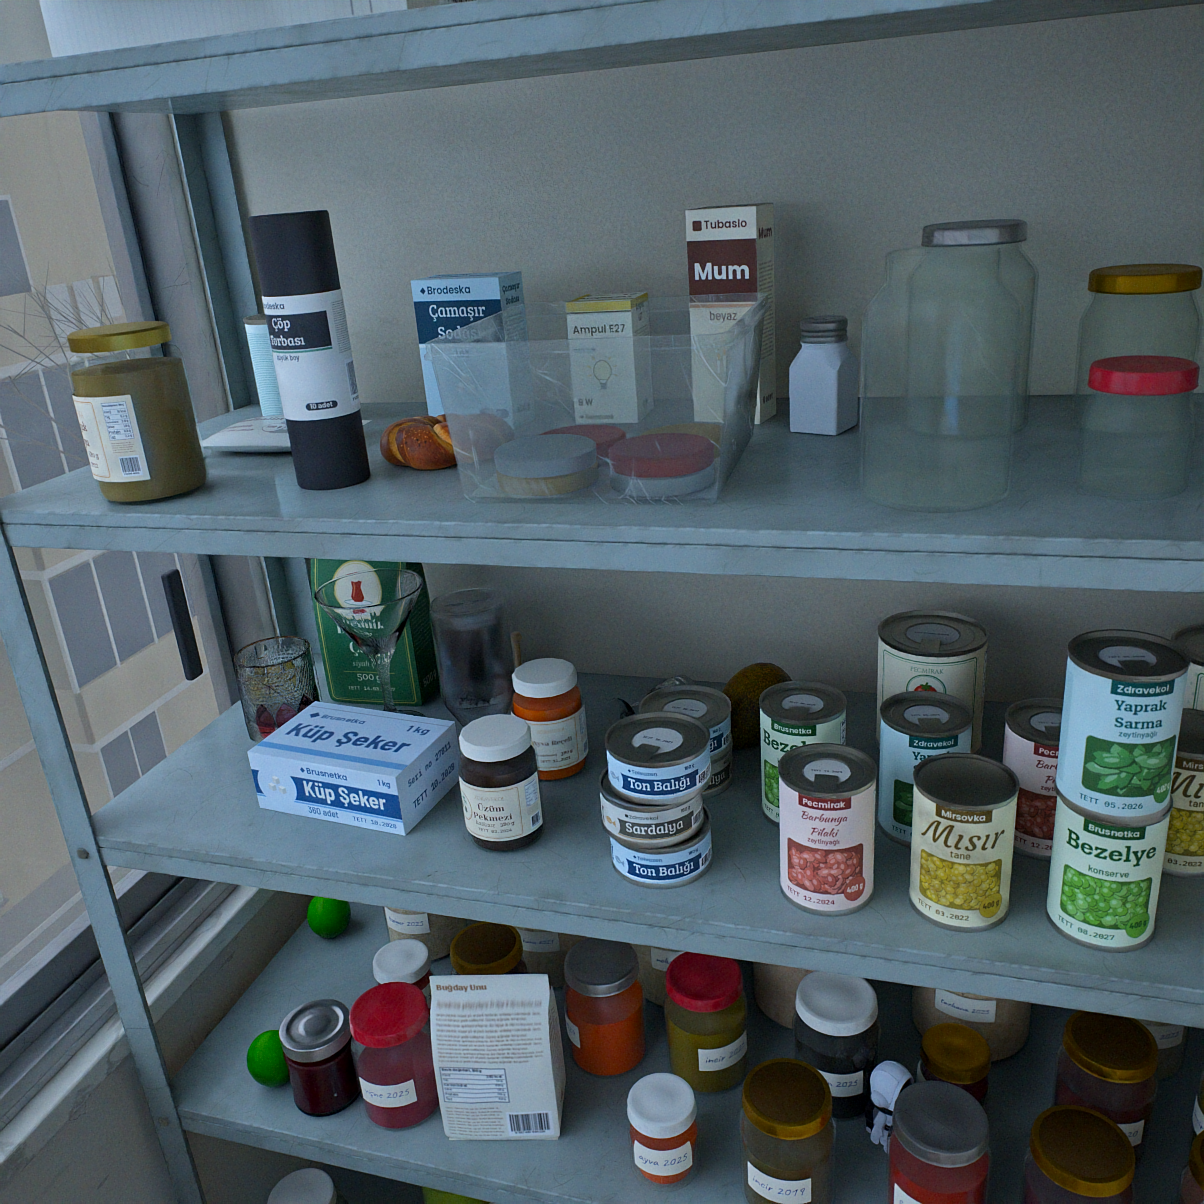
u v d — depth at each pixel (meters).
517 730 0.932
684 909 0.858
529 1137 1.075
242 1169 1.382
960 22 0.853
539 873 0.917
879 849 0.912
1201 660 0.927
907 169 0.981
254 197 1.185
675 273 1.080
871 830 0.827
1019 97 0.934
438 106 1.087
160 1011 1.189
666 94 1.018
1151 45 0.892
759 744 1.089
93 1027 1.132
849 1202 0.989
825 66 0.970
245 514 0.832
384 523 0.791
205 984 1.294
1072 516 0.684
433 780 1.021
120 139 1.182
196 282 1.234
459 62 0.649
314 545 0.817
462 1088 1.056
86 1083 1.088
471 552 0.778
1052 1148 0.883
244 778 1.104
